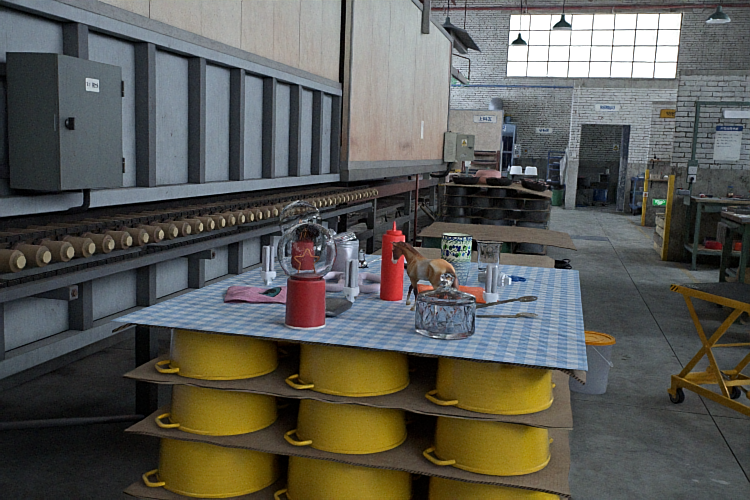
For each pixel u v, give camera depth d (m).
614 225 14.422
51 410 3.518
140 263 2.622
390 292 1.784
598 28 21.635
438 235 5.372
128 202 3.022
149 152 3.153
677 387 3.992
